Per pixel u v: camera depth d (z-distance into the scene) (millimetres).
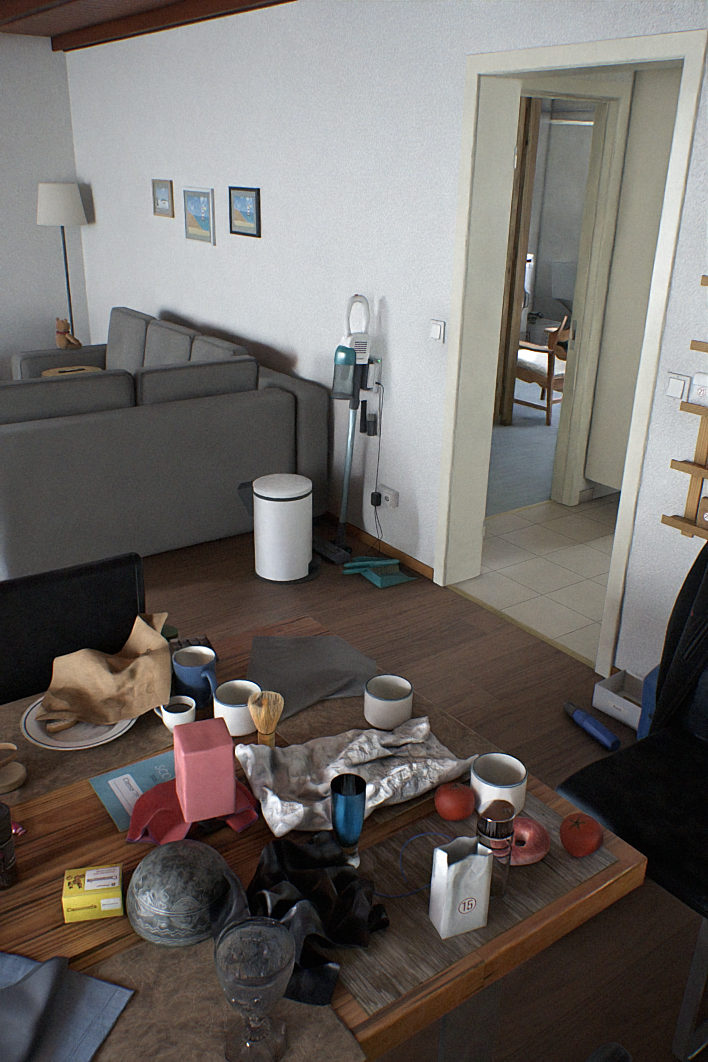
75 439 3654
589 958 2123
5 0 4670
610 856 1368
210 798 1330
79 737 1605
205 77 4757
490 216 3445
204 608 3731
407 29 3461
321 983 1139
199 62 4775
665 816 1884
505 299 6049
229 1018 1095
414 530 4082
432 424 3825
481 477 3890
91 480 3750
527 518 4769
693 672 2134
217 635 3522
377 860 1349
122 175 5860
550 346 6312
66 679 1736
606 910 2262
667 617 3031
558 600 3875
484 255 3491
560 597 3902
